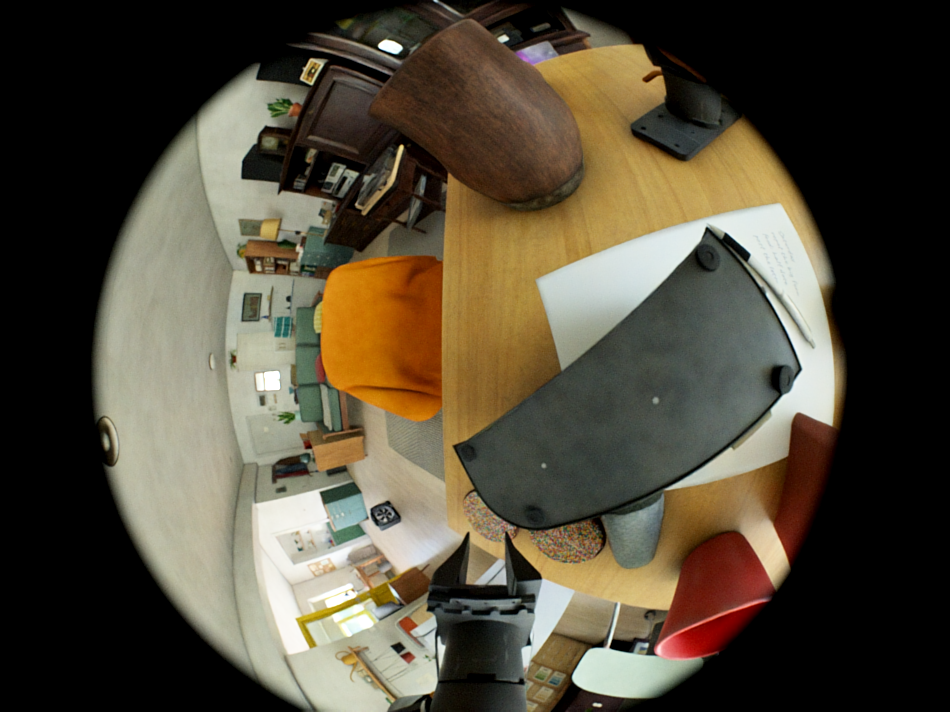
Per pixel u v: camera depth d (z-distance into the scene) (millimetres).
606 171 111
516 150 87
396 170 788
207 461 1144
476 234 221
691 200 67
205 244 900
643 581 96
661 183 80
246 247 1700
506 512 115
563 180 118
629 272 124
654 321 62
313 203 1624
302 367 2324
